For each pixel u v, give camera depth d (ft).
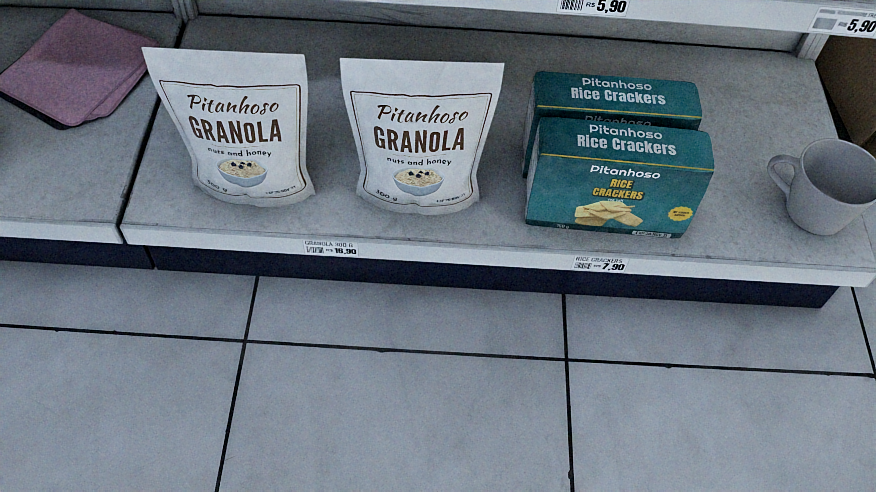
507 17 3.658
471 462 3.081
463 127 2.769
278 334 3.350
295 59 2.573
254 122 2.746
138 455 3.036
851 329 3.479
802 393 3.299
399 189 2.972
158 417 3.124
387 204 3.088
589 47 3.687
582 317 3.458
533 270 3.366
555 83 2.971
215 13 3.704
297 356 3.298
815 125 3.479
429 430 3.146
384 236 3.052
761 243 3.110
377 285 3.503
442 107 2.688
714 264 3.061
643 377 3.311
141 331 3.329
